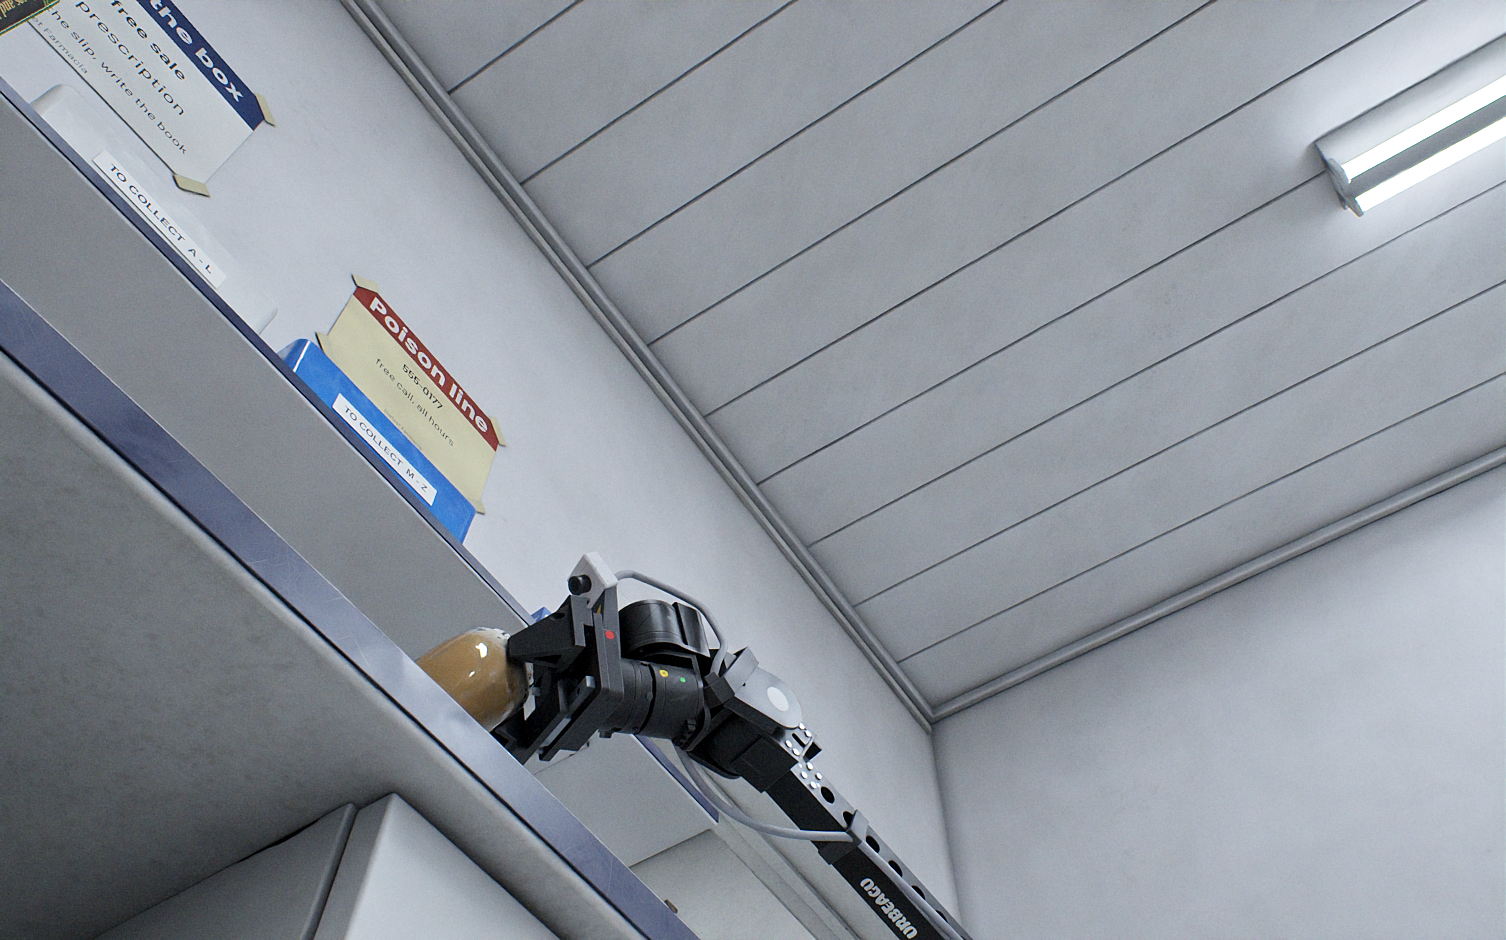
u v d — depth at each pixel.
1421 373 2.722
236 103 1.788
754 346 2.672
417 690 0.481
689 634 1.096
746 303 2.621
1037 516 2.901
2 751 0.472
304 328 1.668
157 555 0.428
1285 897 2.369
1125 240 2.559
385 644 0.478
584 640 0.963
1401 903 2.252
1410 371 2.719
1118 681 2.955
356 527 1.192
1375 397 2.750
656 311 2.628
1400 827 2.348
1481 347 2.692
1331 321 2.657
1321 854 2.391
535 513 1.958
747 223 2.532
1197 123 2.440
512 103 2.407
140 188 1.117
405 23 2.333
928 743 3.113
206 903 0.492
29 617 0.441
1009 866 2.752
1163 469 2.839
